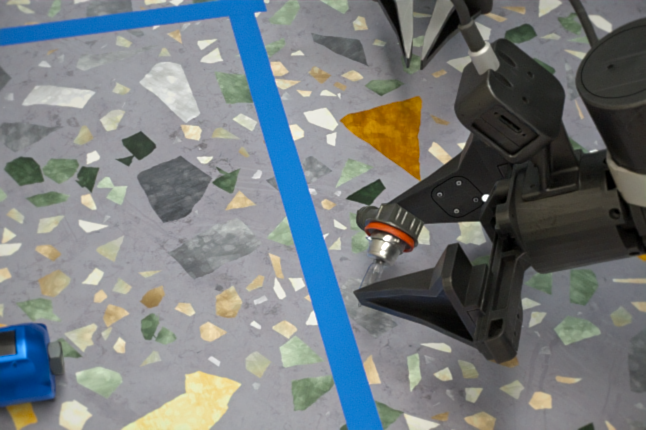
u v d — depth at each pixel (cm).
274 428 74.3
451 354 77.8
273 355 77.6
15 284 80.7
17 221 84.0
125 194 85.6
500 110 65.0
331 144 88.8
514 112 64.6
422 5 98.2
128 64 93.6
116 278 81.1
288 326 78.9
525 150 66.0
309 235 83.5
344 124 90.0
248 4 97.9
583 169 68.7
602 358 77.7
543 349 78.1
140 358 77.3
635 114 61.4
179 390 75.9
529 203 69.5
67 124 89.7
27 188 85.8
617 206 67.2
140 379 76.3
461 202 77.6
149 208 84.9
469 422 74.8
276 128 89.6
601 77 63.5
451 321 72.4
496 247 71.4
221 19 96.9
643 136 62.3
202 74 93.0
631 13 97.9
